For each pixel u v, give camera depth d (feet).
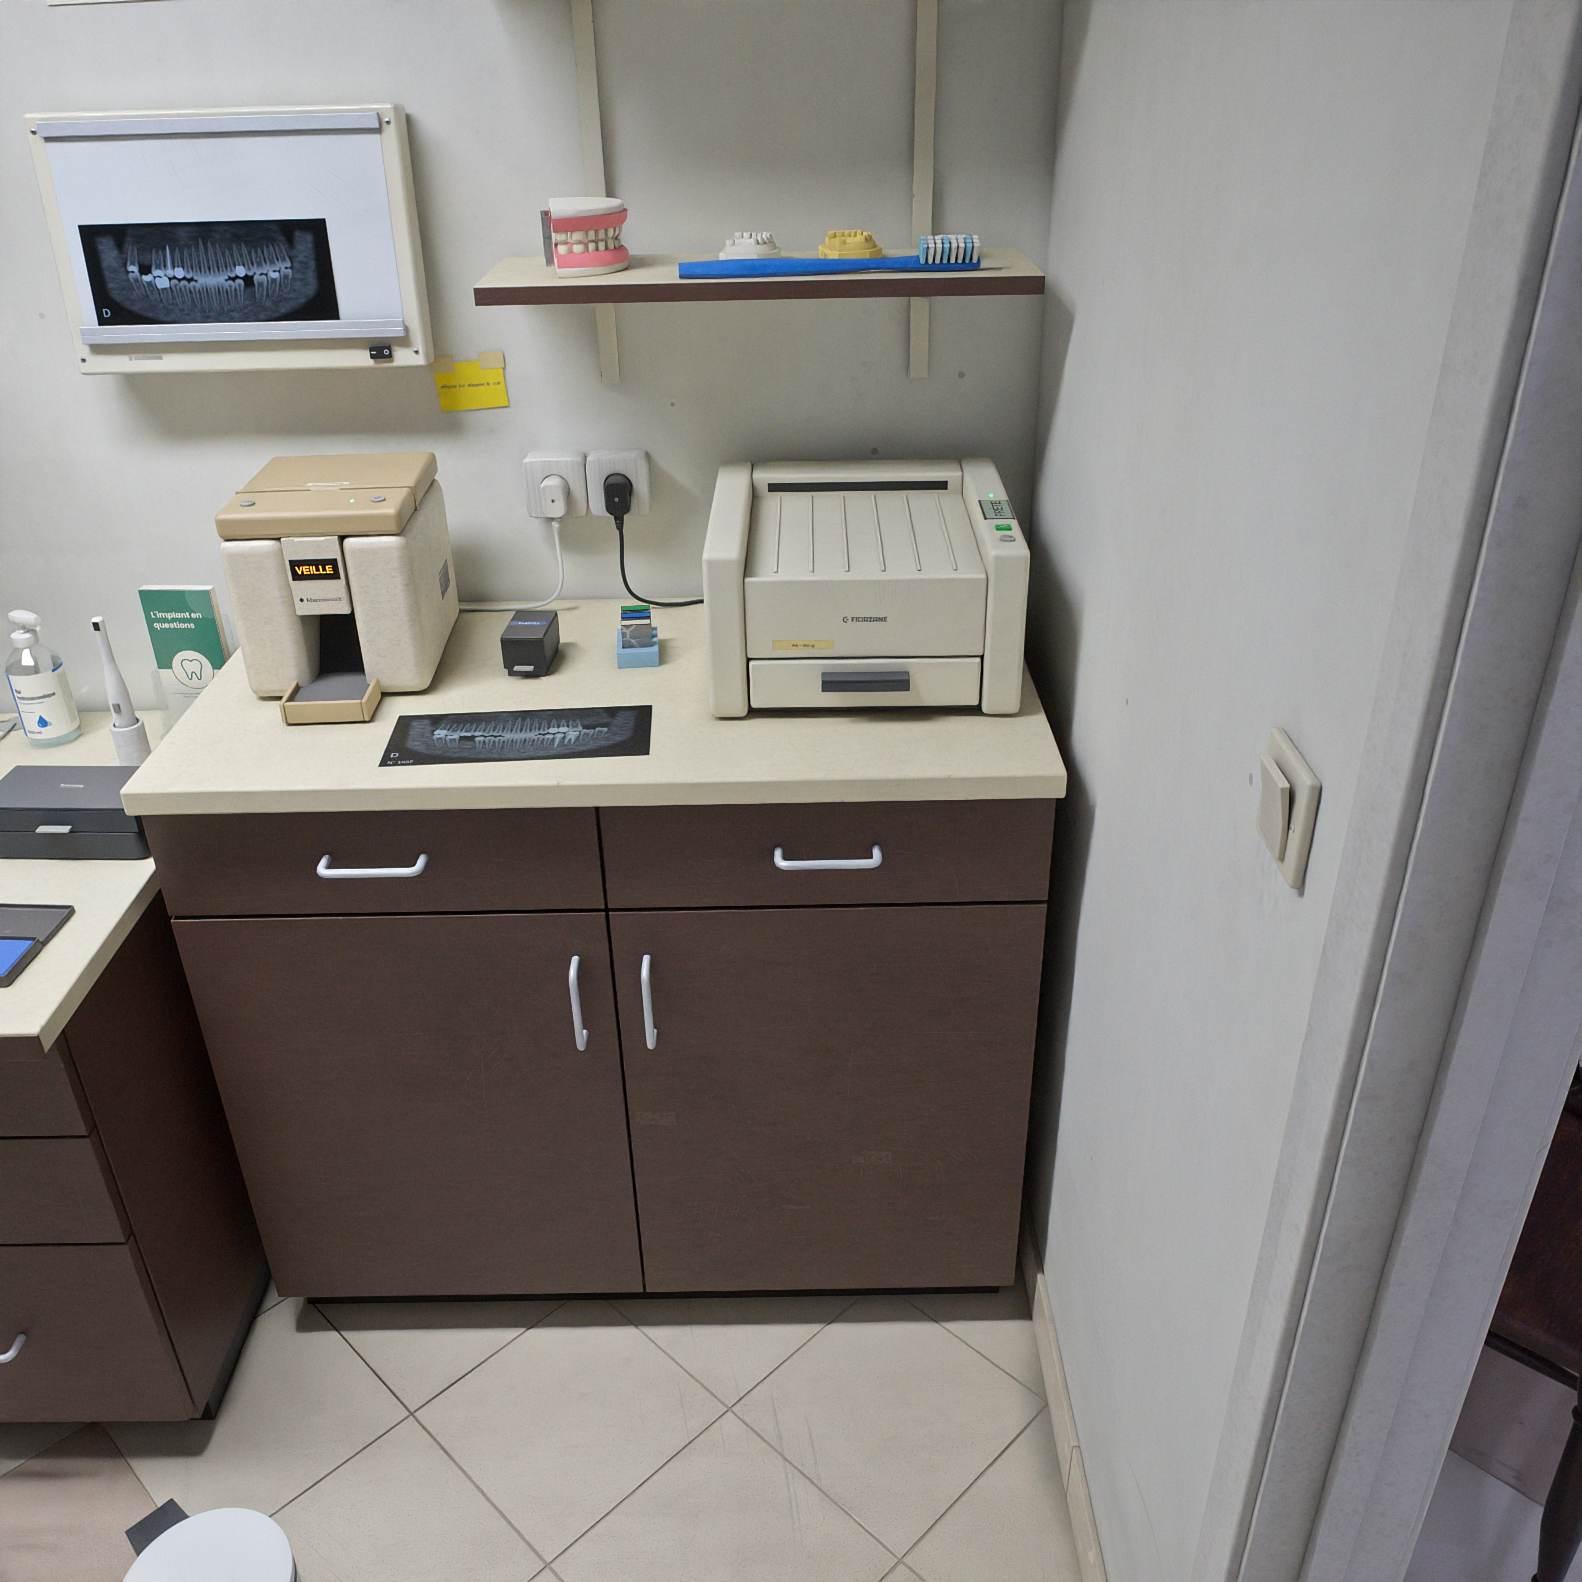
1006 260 5.424
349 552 5.296
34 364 5.980
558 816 5.114
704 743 5.212
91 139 5.377
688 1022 5.582
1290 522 3.038
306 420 6.106
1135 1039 4.533
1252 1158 3.374
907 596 5.116
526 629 5.729
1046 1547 5.540
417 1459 5.929
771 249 5.439
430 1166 5.955
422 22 5.359
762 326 5.922
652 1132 5.866
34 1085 4.909
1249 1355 3.275
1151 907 4.298
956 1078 5.731
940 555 5.262
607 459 6.066
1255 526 3.268
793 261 5.184
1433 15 2.314
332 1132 5.859
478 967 5.445
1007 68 5.448
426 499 5.720
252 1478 5.863
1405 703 2.390
